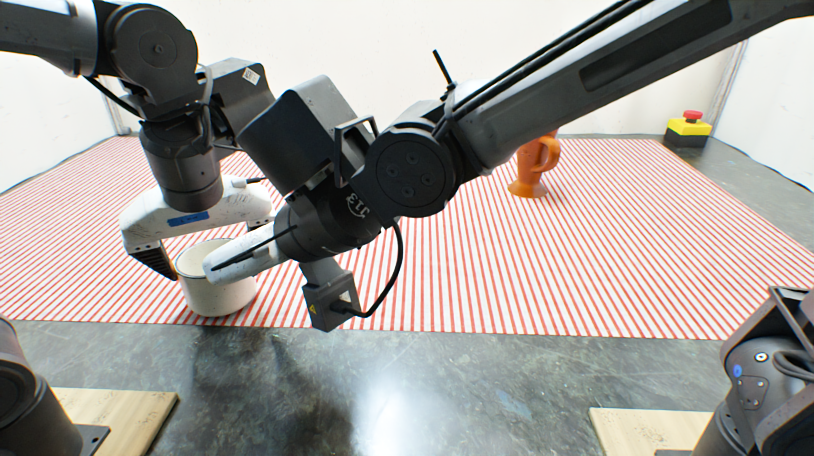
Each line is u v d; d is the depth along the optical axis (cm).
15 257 68.2
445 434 41.1
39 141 97.6
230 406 44.1
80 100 110.0
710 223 74.2
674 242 69.2
